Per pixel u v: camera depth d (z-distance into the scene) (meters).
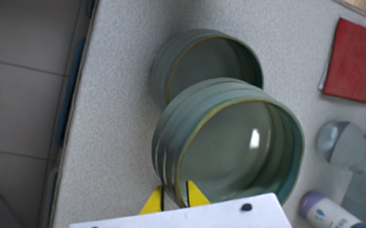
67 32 1.189
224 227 0.182
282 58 0.480
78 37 1.207
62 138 1.006
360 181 0.588
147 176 0.458
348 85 0.526
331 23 0.493
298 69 0.494
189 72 0.426
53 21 1.163
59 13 1.162
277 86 0.489
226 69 0.438
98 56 0.396
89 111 0.410
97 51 0.394
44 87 1.212
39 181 1.294
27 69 1.175
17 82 1.174
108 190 0.445
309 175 0.558
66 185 0.424
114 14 0.389
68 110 1.228
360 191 0.583
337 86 0.518
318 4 0.477
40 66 1.188
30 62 1.172
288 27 0.470
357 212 0.579
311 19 0.479
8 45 1.131
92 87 0.403
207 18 0.428
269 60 0.473
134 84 0.419
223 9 0.432
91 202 0.441
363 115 0.566
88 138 0.418
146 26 0.405
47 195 1.012
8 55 1.140
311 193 0.560
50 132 1.261
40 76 1.197
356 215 0.580
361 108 0.560
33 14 1.133
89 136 0.418
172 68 0.349
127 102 0.422
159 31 0.412
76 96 0.410
